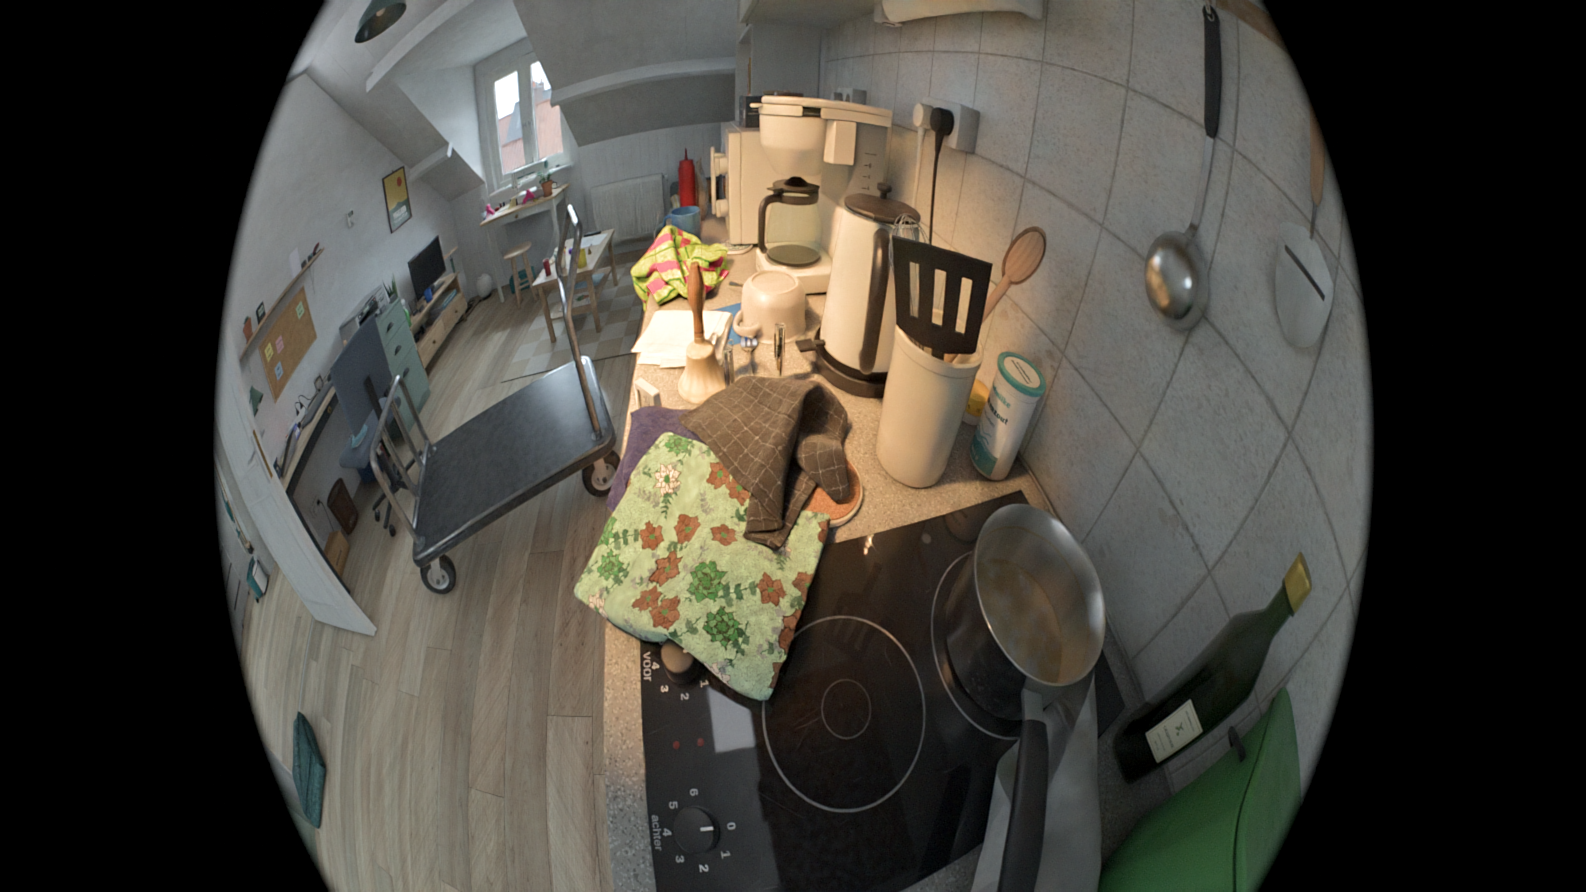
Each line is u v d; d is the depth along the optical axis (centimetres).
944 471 46.0
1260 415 11.9
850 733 27.3
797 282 64.4
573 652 109.8
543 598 120.4
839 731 27.4
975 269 22.1
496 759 77.4
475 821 59.8
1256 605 11.0
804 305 65.8
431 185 199.4
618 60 197.6
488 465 121.5
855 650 32.1
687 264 78.6
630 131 281.1
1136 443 28.9
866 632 33.2
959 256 22.1
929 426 39.8
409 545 117.7
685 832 19.9
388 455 150.7
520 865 57.6
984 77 41.6
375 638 80.5
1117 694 26.0
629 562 34.1
